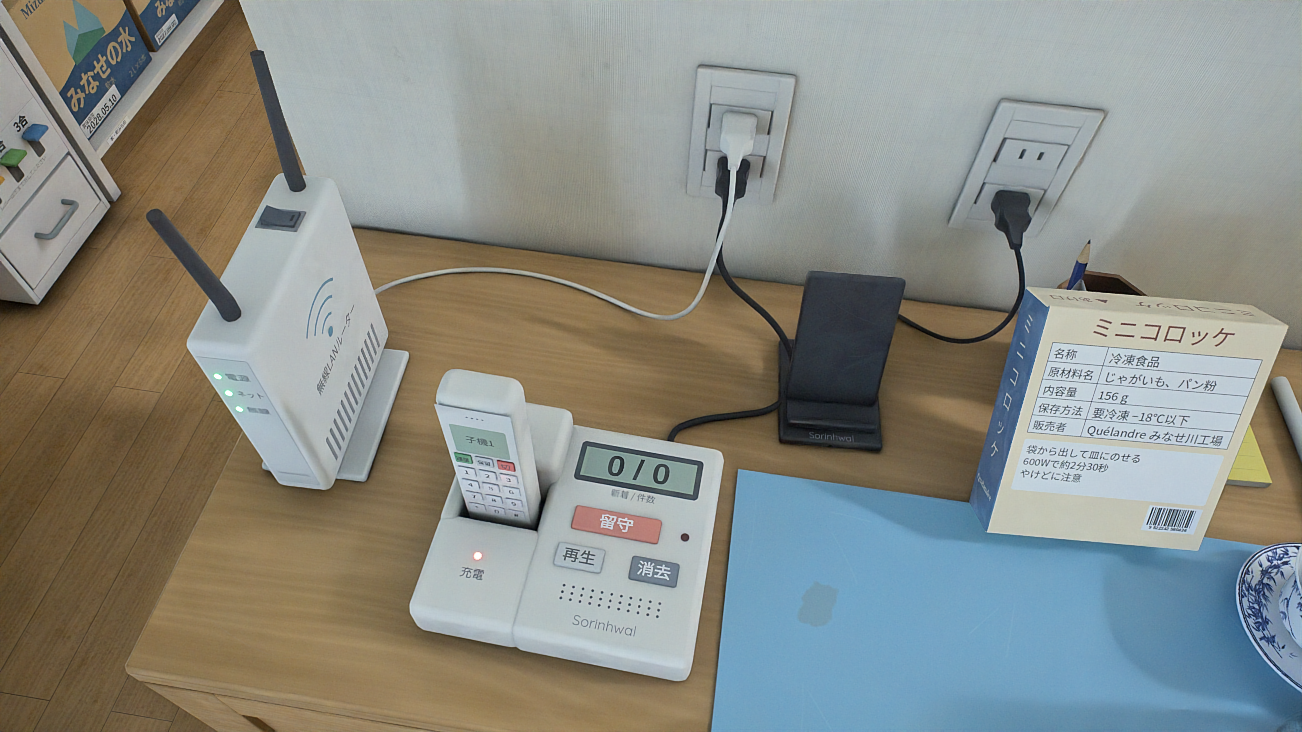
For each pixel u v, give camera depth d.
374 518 0.674
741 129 0.663
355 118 0.749
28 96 1.818
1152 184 0.680
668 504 0.638
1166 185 0.678
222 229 2.097
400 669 0.608
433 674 0.606
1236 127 0.629
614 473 0.651
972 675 0.613
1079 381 0.600
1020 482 0.634
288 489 0.687
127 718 1.443
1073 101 0.632
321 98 0.737
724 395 0.750
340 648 0.615
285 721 0.662
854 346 0.700
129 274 2.007
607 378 0.757
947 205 0.727
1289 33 0.569
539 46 0.663
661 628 0.584
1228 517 0.693
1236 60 0.589
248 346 0.530
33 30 1.873
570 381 0.754
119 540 1.626
